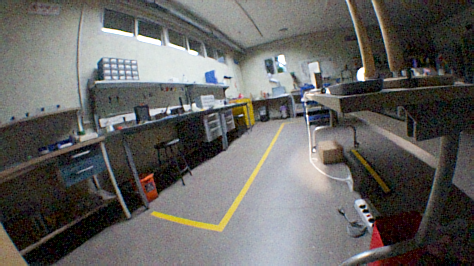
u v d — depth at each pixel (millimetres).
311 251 640
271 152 2289
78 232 832
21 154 527
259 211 1065
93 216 1122
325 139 2324
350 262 309
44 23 603
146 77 2094
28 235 293
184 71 2939
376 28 3928
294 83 5070
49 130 853
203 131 2377
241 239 830
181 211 1203
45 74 773
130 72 1647
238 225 958
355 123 2840
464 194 352
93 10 1173
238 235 867
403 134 388
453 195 427
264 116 5547
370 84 221
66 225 618
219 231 925
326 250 616
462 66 1759
